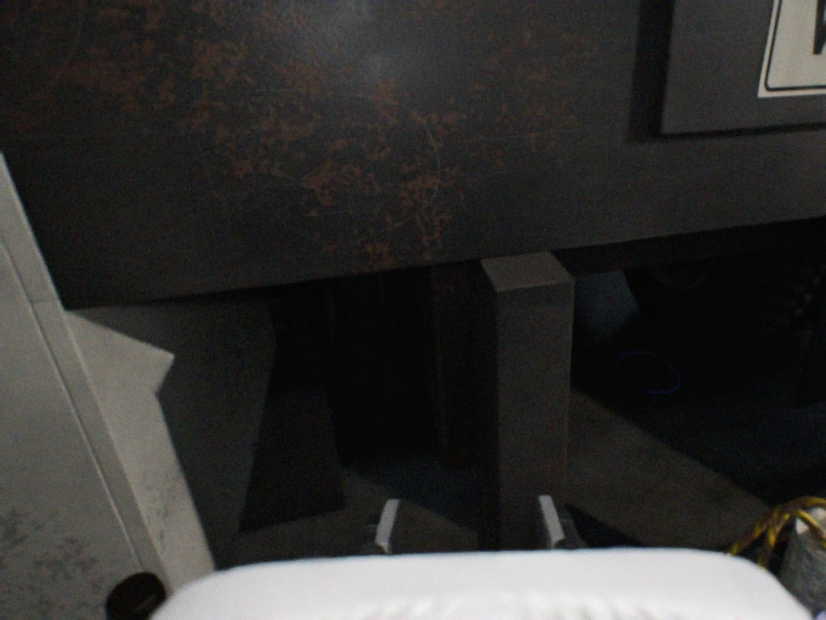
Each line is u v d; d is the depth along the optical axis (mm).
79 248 333
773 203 464
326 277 383
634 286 2303
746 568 74
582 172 404
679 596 65
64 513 401
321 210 363
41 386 360
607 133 397
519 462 436
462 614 62
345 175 358
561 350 402
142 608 322
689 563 73
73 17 288
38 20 284
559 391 417
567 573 70
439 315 478
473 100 361
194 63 310
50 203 319
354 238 377
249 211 351
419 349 723
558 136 387
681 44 372
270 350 965
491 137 374
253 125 331
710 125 403
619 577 69
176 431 503
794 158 451
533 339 391
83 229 329
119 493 407
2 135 300
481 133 371
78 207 324
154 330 481
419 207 381
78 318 362
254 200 349
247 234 356
